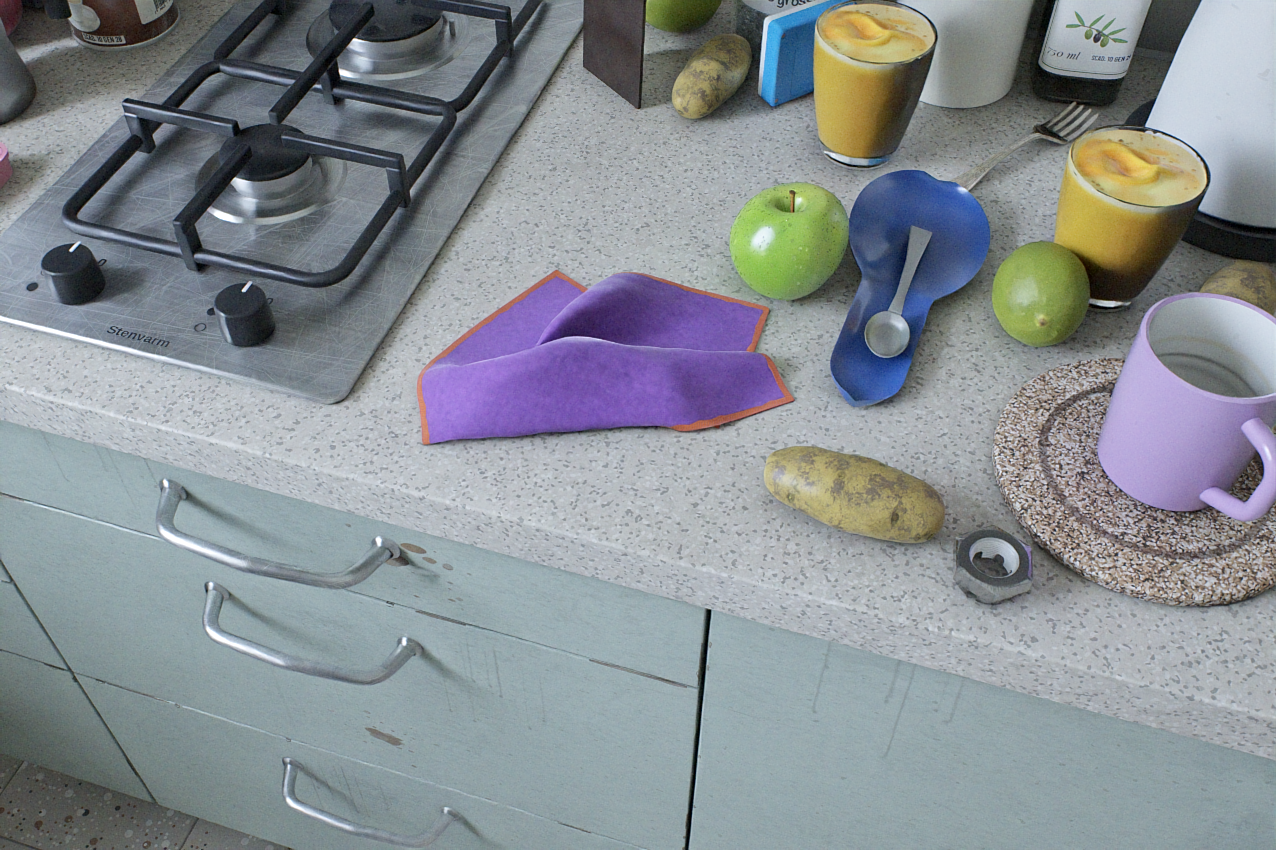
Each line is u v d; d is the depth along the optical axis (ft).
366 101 3.088
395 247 2.776
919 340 2.622
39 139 3.062
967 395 2.518
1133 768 2.458
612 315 2.577
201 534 2.933
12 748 4.583
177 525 2.937
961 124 3.133
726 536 2.281
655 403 2.427
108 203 2.870
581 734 3.086
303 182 2.914
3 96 3.062
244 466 2.456
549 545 2.329
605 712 2.963
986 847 2.874
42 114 3.131
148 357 2.554
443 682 3.110
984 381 2.545
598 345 2.458
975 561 2.248
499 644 2.879
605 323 2.574
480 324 2.637
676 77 3.262
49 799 5.078
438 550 2.660
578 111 3.157
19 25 3.403
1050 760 2.528
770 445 2.427
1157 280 2.752
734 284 2.733
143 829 4.997
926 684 2.466
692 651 2.644
